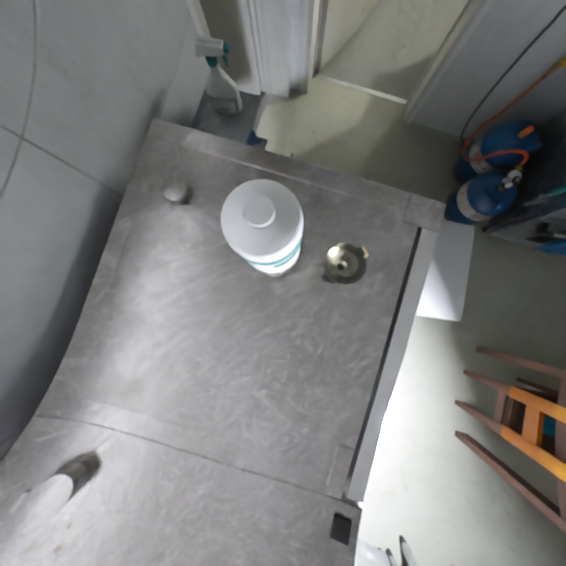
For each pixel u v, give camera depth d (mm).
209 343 687
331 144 2422
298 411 677
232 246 386
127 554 657
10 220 554
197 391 679
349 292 697
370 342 689
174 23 830
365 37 2489
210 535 658
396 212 711
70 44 592
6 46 525
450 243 1500
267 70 2191
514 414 1839
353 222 709
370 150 2420
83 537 660
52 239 631
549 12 1660
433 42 2486
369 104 2449
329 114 2440
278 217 370
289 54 2064
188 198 711
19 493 666
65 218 645
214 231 705
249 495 664
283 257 415
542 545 2231
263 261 403
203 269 699
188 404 677
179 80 898
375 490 2233
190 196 711
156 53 781
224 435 673
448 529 2223
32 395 738
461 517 2229
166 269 698
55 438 671
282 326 690
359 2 2267
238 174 716
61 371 681
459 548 2218
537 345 2317
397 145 2425
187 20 882
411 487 2237
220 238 704
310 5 1773
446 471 2247
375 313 694
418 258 707
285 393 680
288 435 673
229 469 667
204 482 665
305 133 2427
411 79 2466
